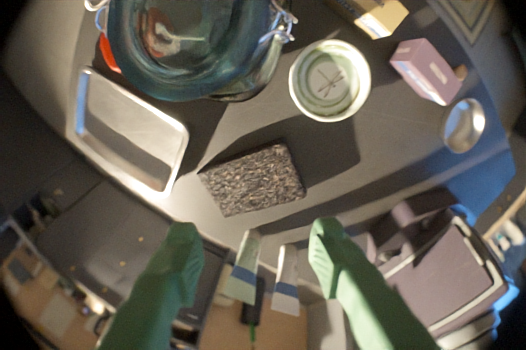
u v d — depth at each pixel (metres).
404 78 0.200
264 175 0.272
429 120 0.222
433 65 0.144
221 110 0.259
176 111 0.267
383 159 0.261
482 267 0.131
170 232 0.092
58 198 1.002
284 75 0.227
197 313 1.083
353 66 0.200
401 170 0.265
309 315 1.959
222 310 1.577
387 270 0.287
